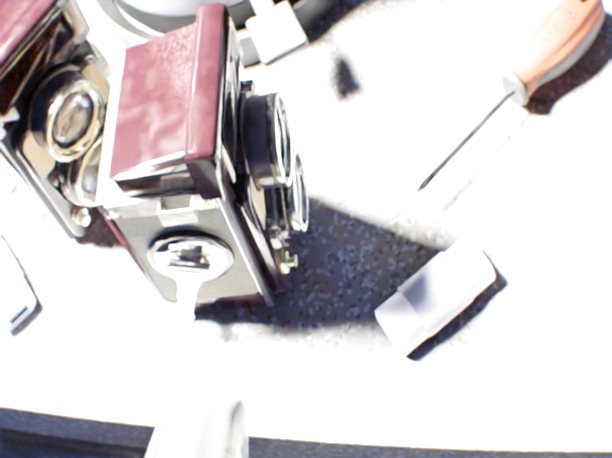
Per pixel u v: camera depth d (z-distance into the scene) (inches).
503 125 17.41
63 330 17.51
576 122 17.08
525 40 18.20
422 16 19.04
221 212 13.99
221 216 14.09
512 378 15.13
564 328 15.30
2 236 18.90
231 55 13.78
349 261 16.83
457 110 17.79
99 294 17.70
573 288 15.59
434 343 15.75
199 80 13.16
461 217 16.72
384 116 18.10
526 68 16.91
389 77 18.50
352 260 16.83
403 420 15.25
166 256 14.97
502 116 17.50
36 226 18.80
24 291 17.60
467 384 15.27
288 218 15.21
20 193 19.31
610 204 16.14
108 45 20.69
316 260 16.99
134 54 14.26
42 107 15.18
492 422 14.87
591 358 14.94
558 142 16.97
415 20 19.03
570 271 15.75
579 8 17.06
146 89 13.78
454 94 17.98
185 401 4.89
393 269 16.56
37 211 18.98
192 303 15.79
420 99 18.10
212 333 16.78
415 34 18.86
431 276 15.75
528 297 15.72
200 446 4.40
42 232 18.70
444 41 18.62
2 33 15.01
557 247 16.01
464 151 17.34
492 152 17.19
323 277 16.80
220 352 16.57
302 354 16.21
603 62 17.55
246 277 15.72
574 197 16.38
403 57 18.66
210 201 13.60
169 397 5.11
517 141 17.18
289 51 17.35
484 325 15.68
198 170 12.81
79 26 15.45
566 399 14.73
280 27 17.60
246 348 16.50
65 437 18.13
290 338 16.40
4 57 14.42
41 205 18.04
